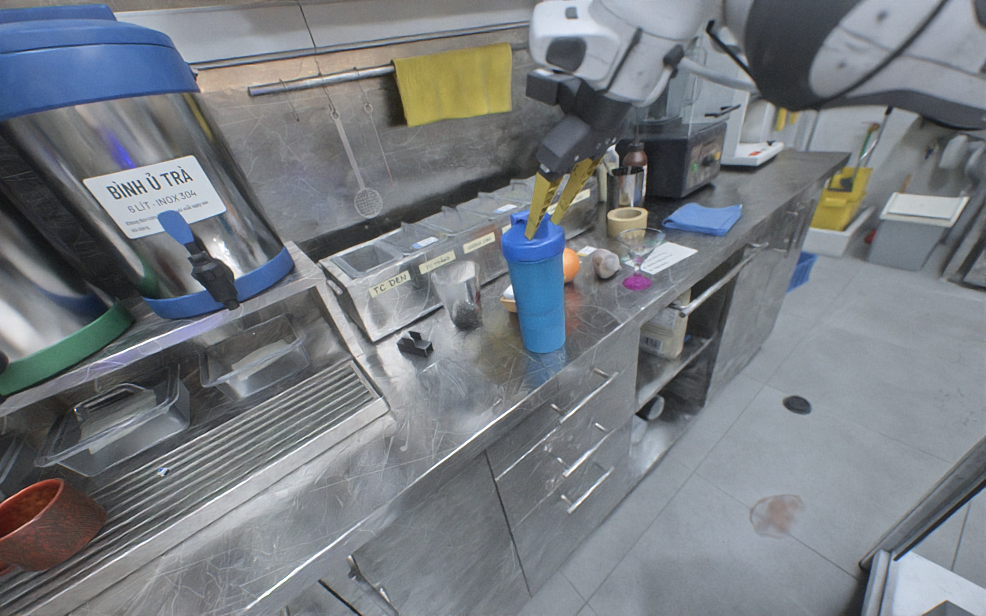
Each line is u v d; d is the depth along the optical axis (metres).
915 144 2.134
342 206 0.860
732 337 1.265
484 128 1.013
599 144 0.371
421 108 0.830
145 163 0.418
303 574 0.393
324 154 0.796
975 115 0.251
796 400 1.445
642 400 0.995
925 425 1.292
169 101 0.426
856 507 1.119
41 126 0.372
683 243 0.849
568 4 0.300
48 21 0.352
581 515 0.989
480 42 0.916
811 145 2.494
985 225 1.704
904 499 1.114
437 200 1.007
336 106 0.777
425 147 0.930
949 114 0.249
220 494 0.450
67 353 0.446
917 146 2.131
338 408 0.545
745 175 1.160
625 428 0.947
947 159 1.938
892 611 0.812
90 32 0.363
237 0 0.628
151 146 0.417
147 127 0.411
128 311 0.540
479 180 1.067
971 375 1.423
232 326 0.801
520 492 0.717
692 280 0.754
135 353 0.476
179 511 0.440
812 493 1.172
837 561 1.018
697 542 1.114
